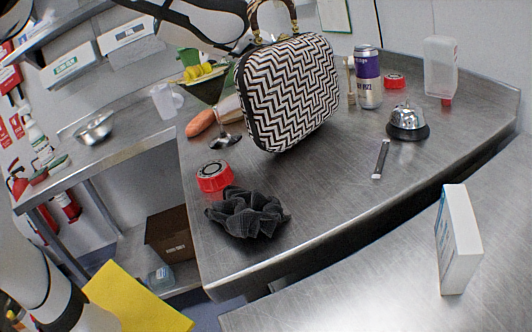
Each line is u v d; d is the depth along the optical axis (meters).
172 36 0.453
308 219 0.334
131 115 1.087
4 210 0.233
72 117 1.201
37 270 0.281
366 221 0.324
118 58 1.000
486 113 0.437
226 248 0.324
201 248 0.333
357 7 0.831
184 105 0.951
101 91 1.215
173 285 1.161
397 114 0.422
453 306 0.209
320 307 0.260
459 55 0.537
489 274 0.218
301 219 0.337
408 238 0.300
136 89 1.291
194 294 1.333
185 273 1.212
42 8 0.844
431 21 0.568
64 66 0.884
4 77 0.865
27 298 0.256
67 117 1.188
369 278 0.273
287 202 0.370
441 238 0.255
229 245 0.328
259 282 0.305
